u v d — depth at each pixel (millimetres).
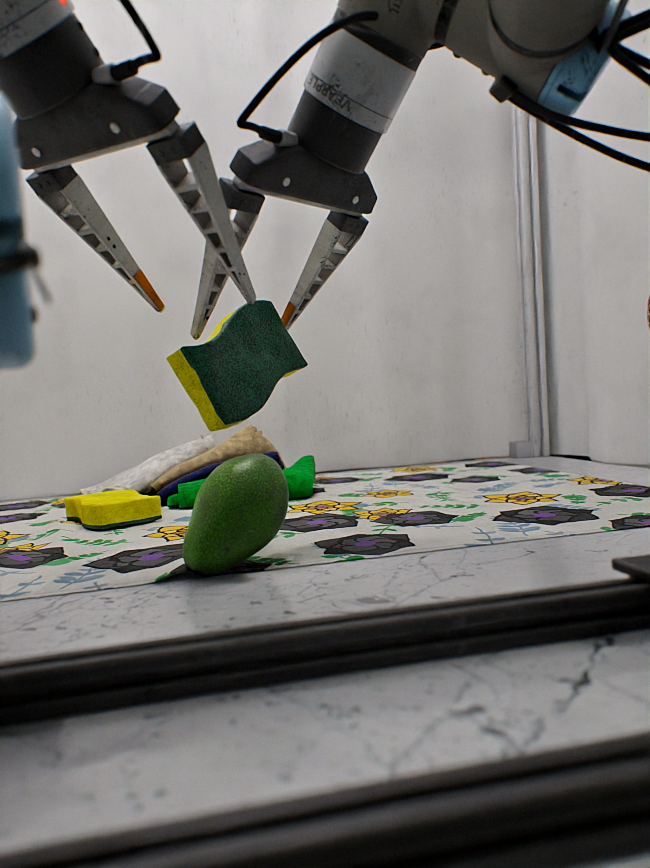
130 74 367
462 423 1168
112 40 1016
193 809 201
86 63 377
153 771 223
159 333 1032
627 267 937
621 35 365
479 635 303
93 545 607
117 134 390
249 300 473
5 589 470
